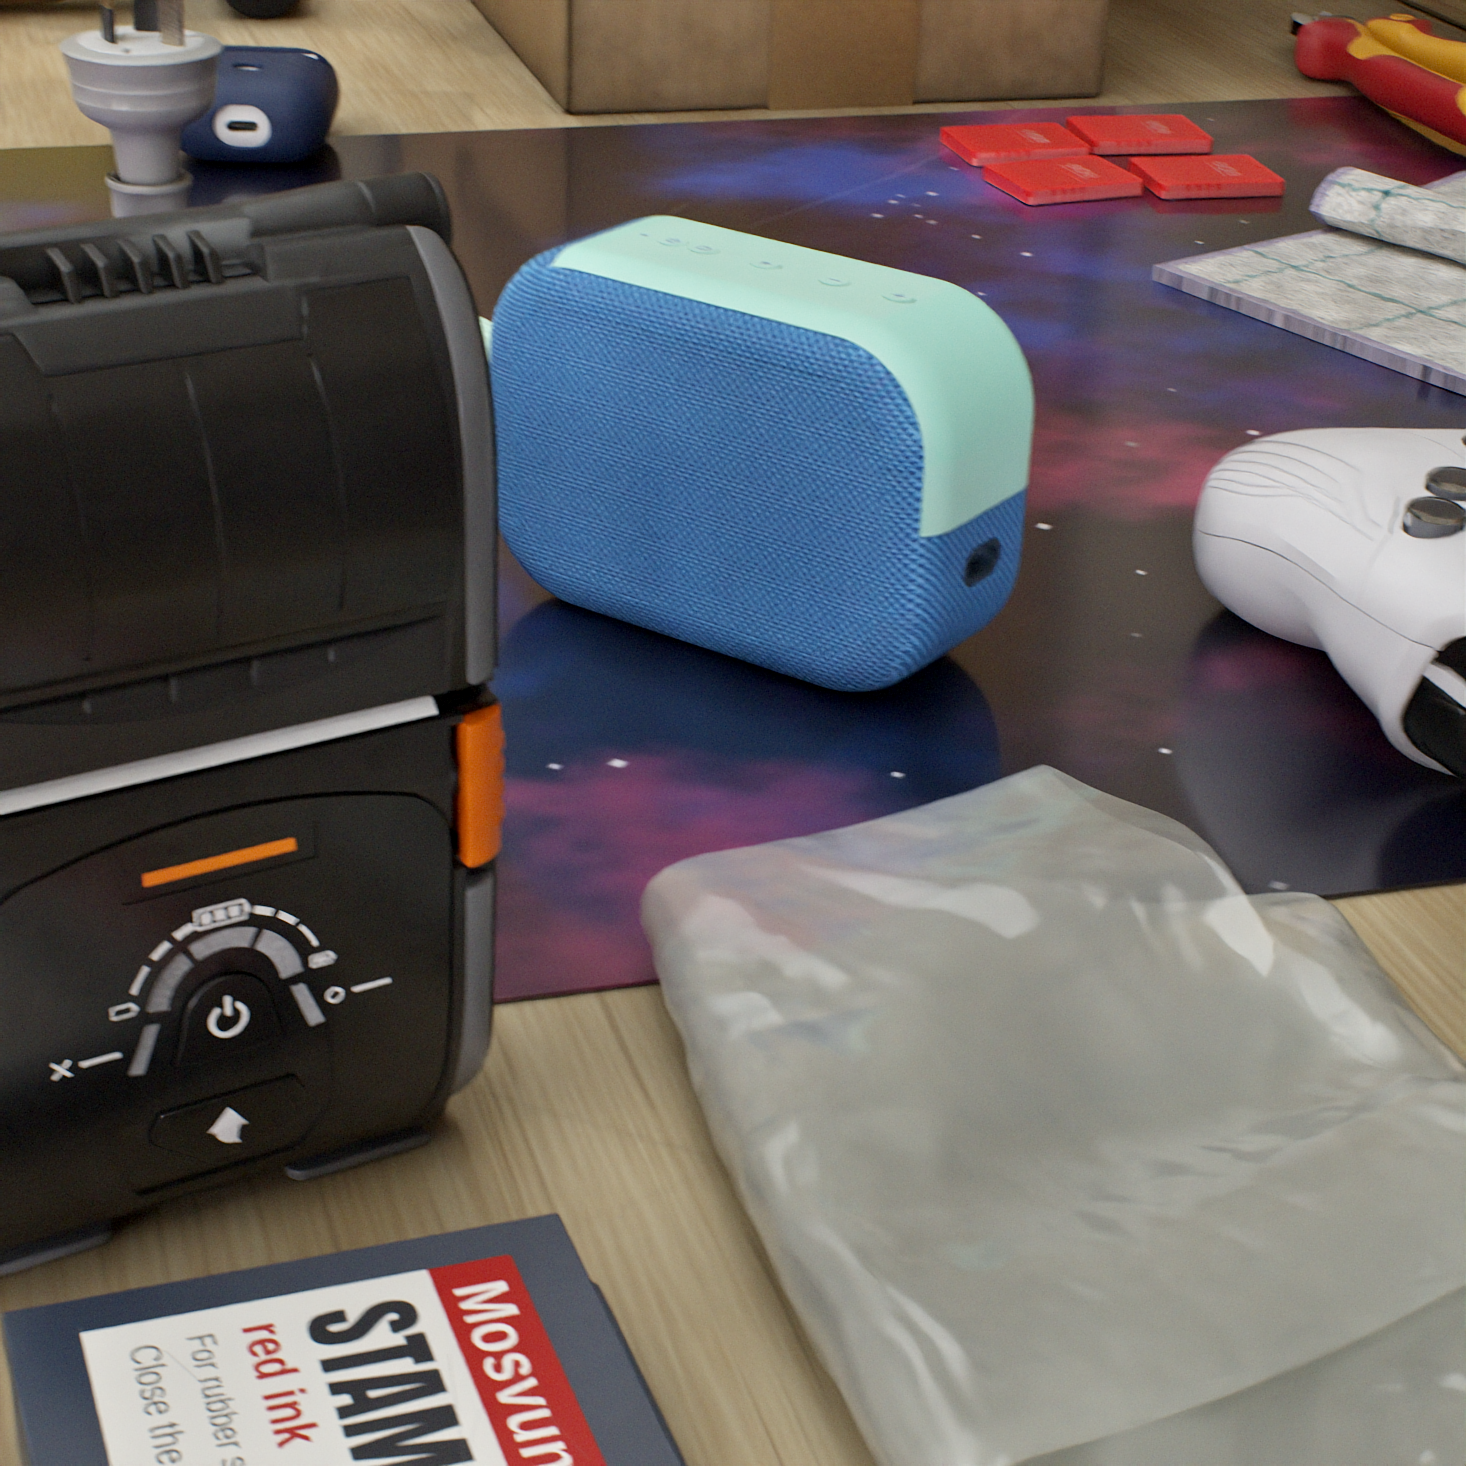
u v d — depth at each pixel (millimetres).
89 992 328
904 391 472
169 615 309
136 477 302
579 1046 403
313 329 315
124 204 708
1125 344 688
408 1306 322
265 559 312
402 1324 319
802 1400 337
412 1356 314
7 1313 319
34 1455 298
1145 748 492
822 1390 338
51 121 837
